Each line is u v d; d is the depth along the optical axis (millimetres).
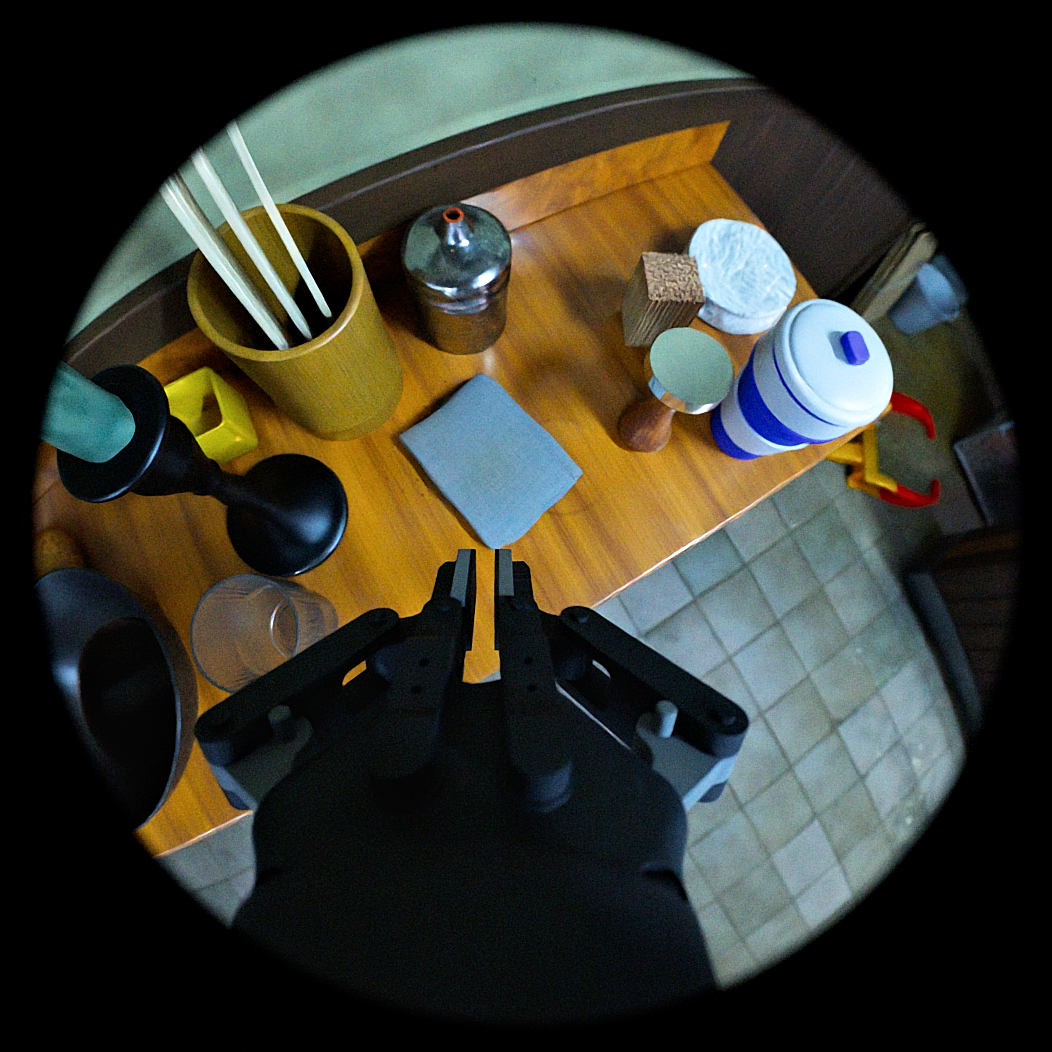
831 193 655
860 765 1234
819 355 238
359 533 327
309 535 311
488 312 314
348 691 125
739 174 496
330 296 296
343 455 336
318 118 218
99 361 251
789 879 1159
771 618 1289
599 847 70
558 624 134
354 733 90
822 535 1348
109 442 142
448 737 90
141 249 221
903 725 1267
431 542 330
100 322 236
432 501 335
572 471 342
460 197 314
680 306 317
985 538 1160
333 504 321
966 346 1567
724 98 329
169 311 259
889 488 1309
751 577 1306
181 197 145
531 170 323
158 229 218
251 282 230
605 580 336
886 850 1190
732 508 355
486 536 321
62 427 119
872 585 1336
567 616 130
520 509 325
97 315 236
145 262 231
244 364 223
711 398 265
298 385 246
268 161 226
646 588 1273
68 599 253
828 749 1236
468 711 97
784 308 370
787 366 243
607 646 118
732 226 372
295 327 310
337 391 268
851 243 978
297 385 246
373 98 225
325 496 320
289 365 225
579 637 122
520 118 287
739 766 1208
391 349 307
